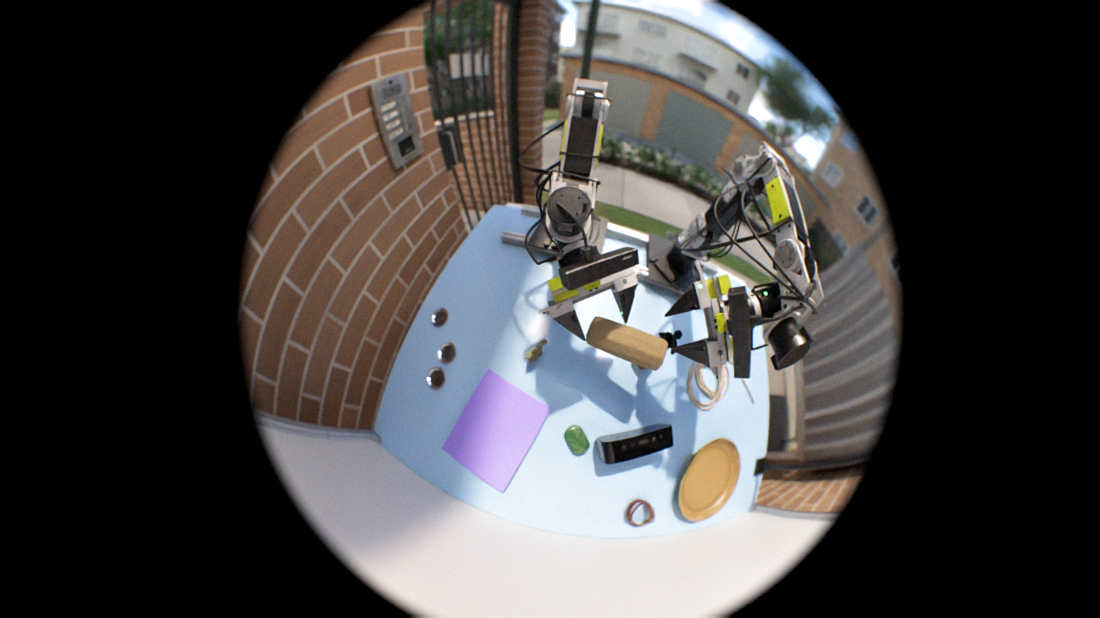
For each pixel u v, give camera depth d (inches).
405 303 22.17
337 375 10.36
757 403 16.33
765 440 13.78
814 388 17.35
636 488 12.41
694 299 10.43
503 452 12.89
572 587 3.72
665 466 13.40
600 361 17.80
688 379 17.37
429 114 12.59
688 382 17.20
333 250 8.68
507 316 18.92
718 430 14.97
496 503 10.79
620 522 10.67
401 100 7.14
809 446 12.41
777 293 7.30
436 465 11.39
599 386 16.72
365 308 14.78
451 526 6.46
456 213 28.56
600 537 9.83
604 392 16.50
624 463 13.58
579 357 17.80
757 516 6.88
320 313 8.15
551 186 10.90
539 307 19.73
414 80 6.69
